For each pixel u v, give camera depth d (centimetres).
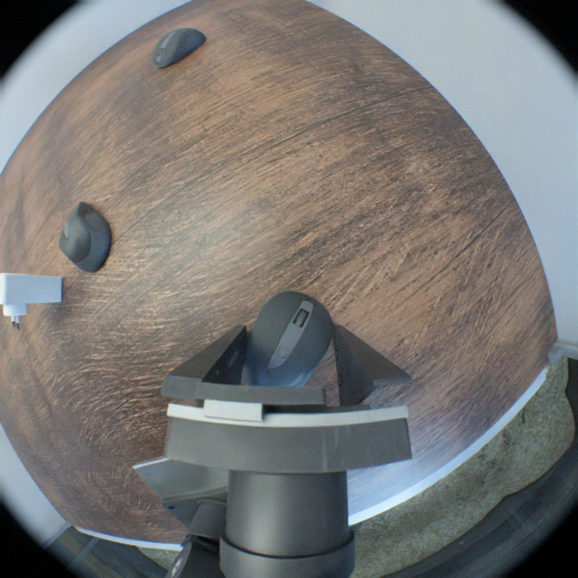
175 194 21.0
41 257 22.0
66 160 22.0
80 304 21.5
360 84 20.3
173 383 8.4
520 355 19.4
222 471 19.4
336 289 20.4
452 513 87.6
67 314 21.6
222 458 6.5
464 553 57.5
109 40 20.4
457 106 19.1
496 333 19.7
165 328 21.0
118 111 21.6
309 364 16.8
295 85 20.6
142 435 21.1
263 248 20.6
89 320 21.4
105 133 21.6
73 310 21.6
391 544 90.2
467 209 19.9
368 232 20.3
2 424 23.8
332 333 18.4
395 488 20.0
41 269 22.0
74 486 22.1
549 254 17.4
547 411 79.3
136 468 19.9
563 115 6.6
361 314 20.3
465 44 10.6
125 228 21.2
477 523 75.4
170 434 6.9
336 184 20.4
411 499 90.2
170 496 19.7
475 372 19.8
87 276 21.5
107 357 21.3
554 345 18.8
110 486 21.6
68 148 22.0
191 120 21.0
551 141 9.9
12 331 22.5
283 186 20.6
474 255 19.8
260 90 20.7
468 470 88.9
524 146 13.8
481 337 19.8
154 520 21.3
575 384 65.1
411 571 68.2
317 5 20.5
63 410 21.8
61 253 21.7
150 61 21.5
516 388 19.4
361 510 20.1
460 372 19.9
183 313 20.9
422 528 89.5
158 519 21.2
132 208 21.2
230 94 20.9
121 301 21.2
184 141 21.0
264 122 20.7
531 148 13.0
